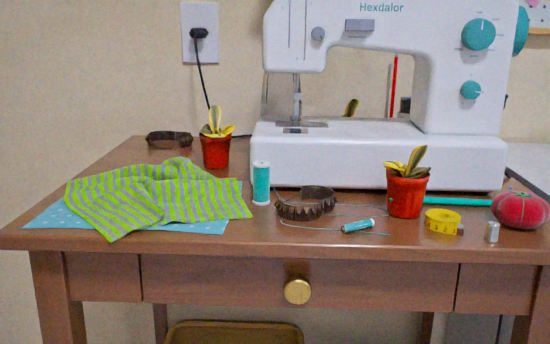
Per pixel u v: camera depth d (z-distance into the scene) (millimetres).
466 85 652
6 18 970
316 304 592
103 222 569
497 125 681
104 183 657
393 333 1162
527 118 994
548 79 969
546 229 577
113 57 986
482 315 931
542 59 958
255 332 1105
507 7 633
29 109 1025
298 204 645
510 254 527
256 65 981
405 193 587
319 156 667
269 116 804
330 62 974
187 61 976
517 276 571
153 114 1019
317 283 583
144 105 1014
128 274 589
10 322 1190
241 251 537
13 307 1177
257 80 990
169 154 873
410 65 970
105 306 1167
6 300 1172
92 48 982
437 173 668
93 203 626
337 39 653
